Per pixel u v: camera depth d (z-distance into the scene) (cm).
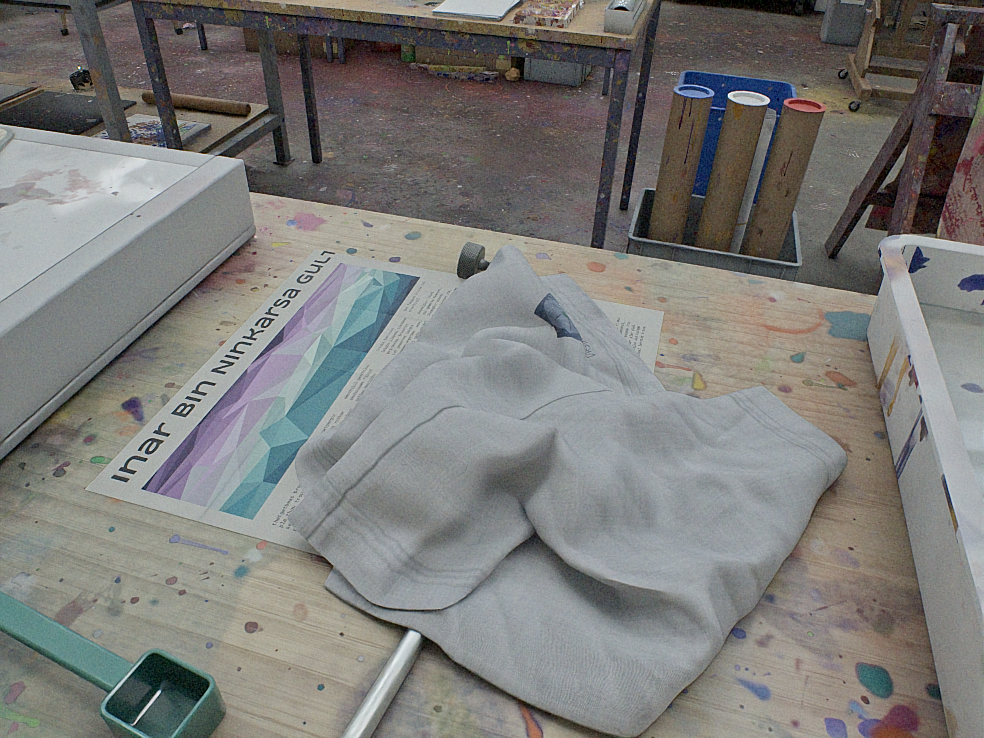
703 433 38.1
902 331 35.9
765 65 391.6
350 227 55.7
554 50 149.8
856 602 30.8
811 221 245.9
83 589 30.2
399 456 31.3
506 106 326.3
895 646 29.2
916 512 32.5
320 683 27.4
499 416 32.3
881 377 41.0
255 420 38.5
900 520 34.4
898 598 31.0
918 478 32.9
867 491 35.8
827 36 431.2
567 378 39.0
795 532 31.8
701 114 153.6
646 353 44.1
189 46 389.0
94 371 40.2
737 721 26.6
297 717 26.3
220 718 25.8
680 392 41.4
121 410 38.9
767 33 447.3
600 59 148.3
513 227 235.8
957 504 26.7
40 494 34.1
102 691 26.8
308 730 26.0
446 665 28.1
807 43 432.0
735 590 28.9
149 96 256.1
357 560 30.6
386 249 53.2
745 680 27.9
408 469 31.1
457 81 352.5
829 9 423.5
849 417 40.1
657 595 27.6
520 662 27.4
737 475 33.4
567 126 308.8
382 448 31.6
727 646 29.0
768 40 433.9
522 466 32.2
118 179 47.1
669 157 161.0
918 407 34.3
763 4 513.2
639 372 42.2
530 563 31.5
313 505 31.3
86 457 36.1
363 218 56.9
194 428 37.9
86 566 31.1
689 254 168.9
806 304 49.0
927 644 29.3
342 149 282.4
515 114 318.5
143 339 43.8
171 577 30.8
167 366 41.9
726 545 30.8
